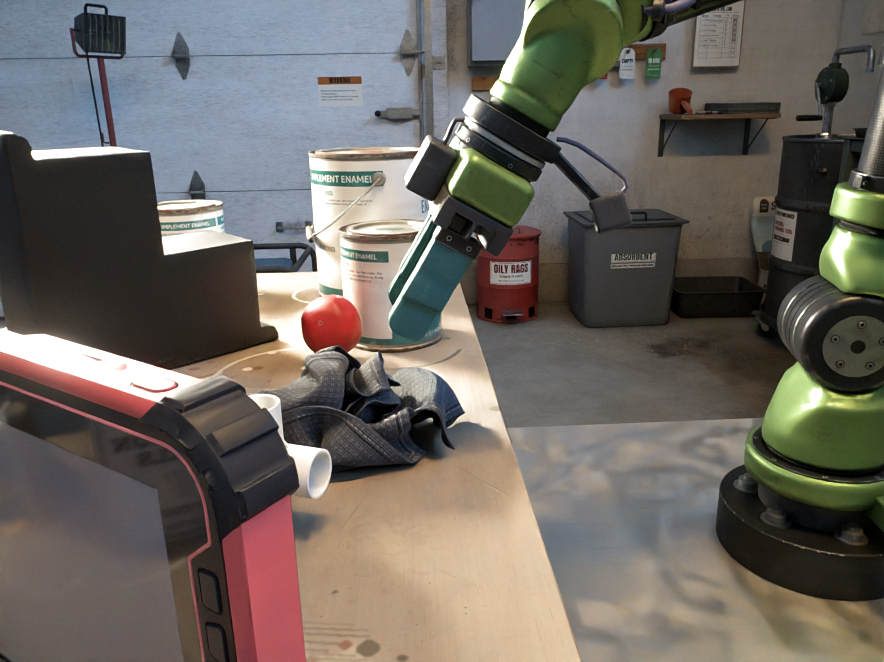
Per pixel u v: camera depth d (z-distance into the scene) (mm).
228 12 3154
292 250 2731
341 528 436
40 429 202
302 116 3296
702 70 3386
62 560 220
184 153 3317
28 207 582
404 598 373
